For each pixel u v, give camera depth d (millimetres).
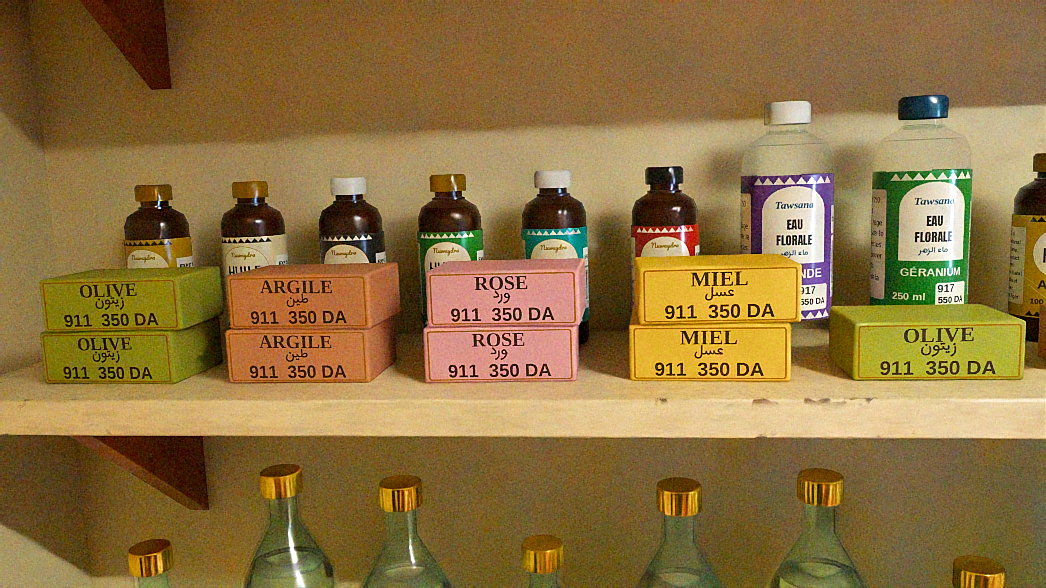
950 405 451
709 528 693
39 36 704
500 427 483
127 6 632
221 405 502
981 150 628
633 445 691
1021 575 668
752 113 644
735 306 497
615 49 649
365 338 527
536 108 663
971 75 621
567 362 515
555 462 701
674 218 587
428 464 715
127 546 761
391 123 678
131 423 511
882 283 585
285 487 601
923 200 559
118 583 767
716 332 500
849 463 672
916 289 568
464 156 675
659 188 598
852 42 628
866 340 490
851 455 671
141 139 706
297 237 701
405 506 569
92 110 707
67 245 727
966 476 662
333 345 530
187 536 752
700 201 657
